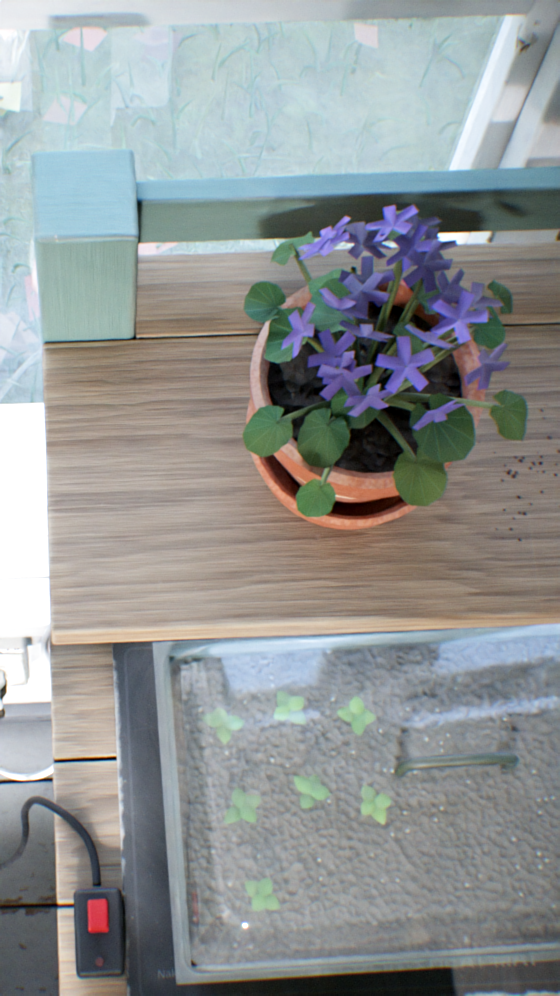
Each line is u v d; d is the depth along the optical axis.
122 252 0.742
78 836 1.239
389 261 0.680
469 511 0.797
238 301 0.832
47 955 1.986
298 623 0.778
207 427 0.809
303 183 0.769
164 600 0.780
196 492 0.798
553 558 0.790
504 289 0.740
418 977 1.206
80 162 0.743
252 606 0.780
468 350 0.735
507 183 0.770
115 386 0.816
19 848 1.491
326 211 0.780
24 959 1.984
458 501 0.798
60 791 1.250
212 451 0.805
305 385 0.740
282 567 0.786
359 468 0.727
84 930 1.195
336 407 0.699
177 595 0.781
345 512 0.790
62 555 0.787
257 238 0.801
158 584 0.783
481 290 0.664
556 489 0.801
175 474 0.801
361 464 0.727
